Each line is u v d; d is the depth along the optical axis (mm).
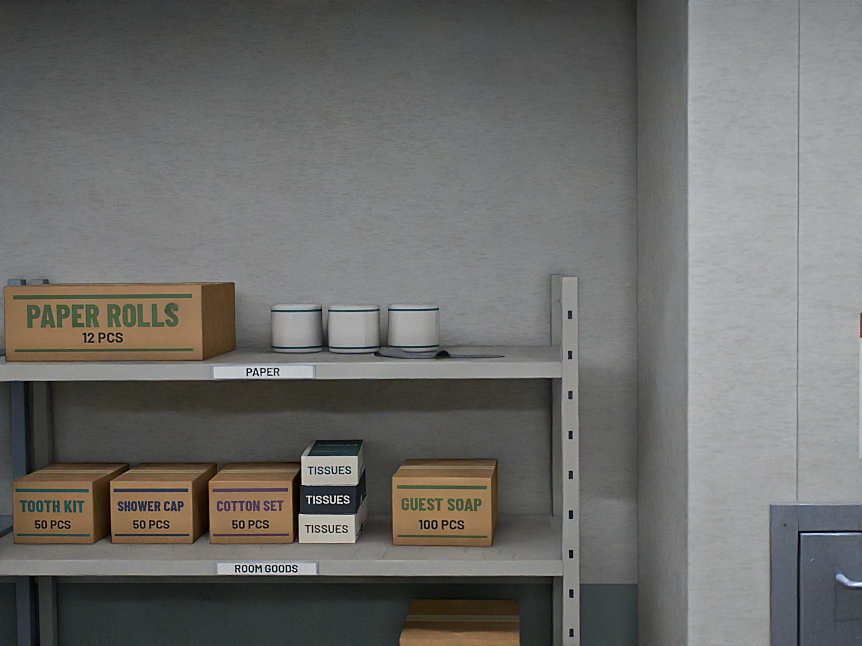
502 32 2832
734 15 2081
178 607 2936
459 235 2860
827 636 2124
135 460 2922
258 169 2873
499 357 2527
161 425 2915
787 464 2116
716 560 2130
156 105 2876
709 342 2111
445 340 2875
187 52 2866
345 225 2871
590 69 2828
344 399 2892
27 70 2885
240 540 2602
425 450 2890
